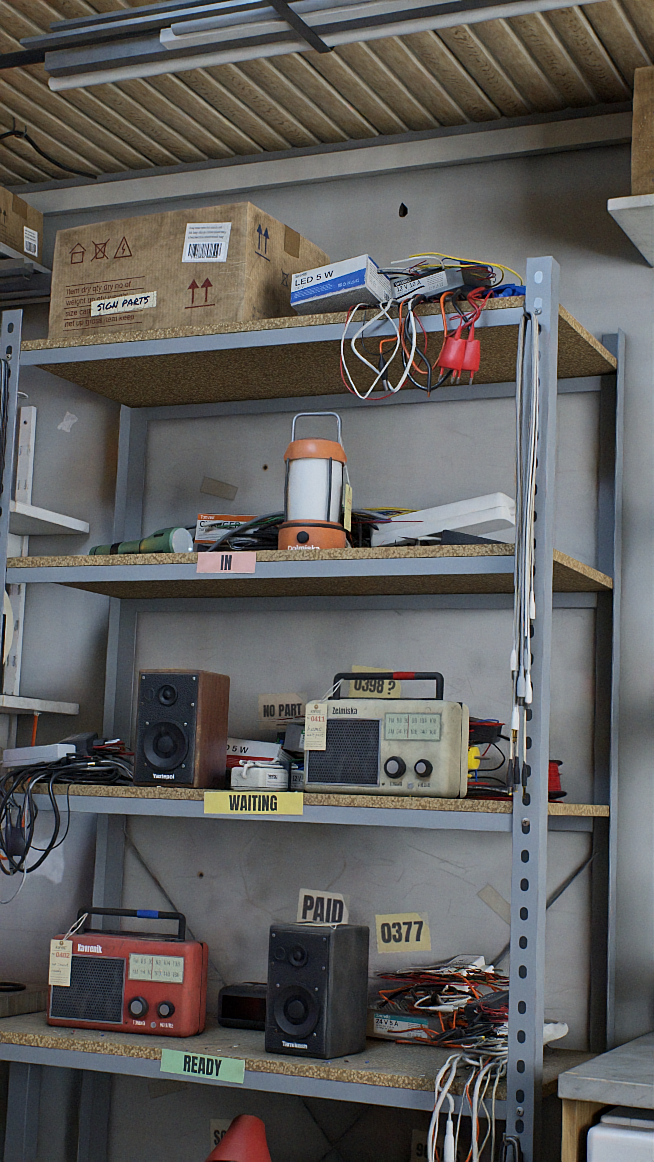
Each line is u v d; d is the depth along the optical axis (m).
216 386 2.783
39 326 3.086
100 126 2.860
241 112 2.768
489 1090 2.145
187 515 2.902
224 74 2.625
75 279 2.647
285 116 2.778
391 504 2.745
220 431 2.898
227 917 2.768
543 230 2.700
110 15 2.178
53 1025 2.519
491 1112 2.140
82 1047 2.397
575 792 2.555
